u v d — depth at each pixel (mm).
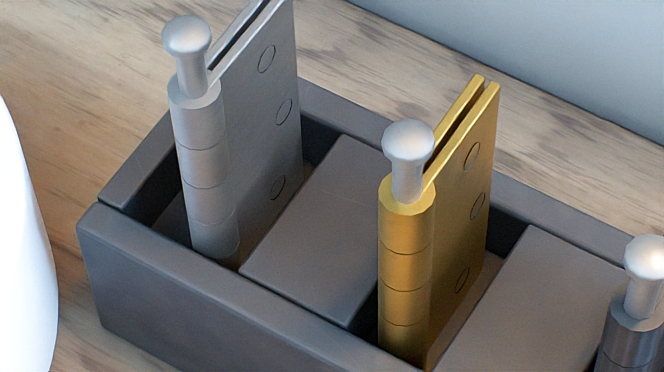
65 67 501
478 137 364
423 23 509
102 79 498
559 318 393
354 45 503
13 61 503
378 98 492
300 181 438
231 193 394
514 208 410
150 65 501
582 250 403
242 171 400
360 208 411
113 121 490
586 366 386
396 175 339
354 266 402
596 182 474
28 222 414
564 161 478
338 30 507
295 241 406
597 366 350
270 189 421
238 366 418
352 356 389
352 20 509
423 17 507
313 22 508
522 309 394
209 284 400
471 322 393
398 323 381
